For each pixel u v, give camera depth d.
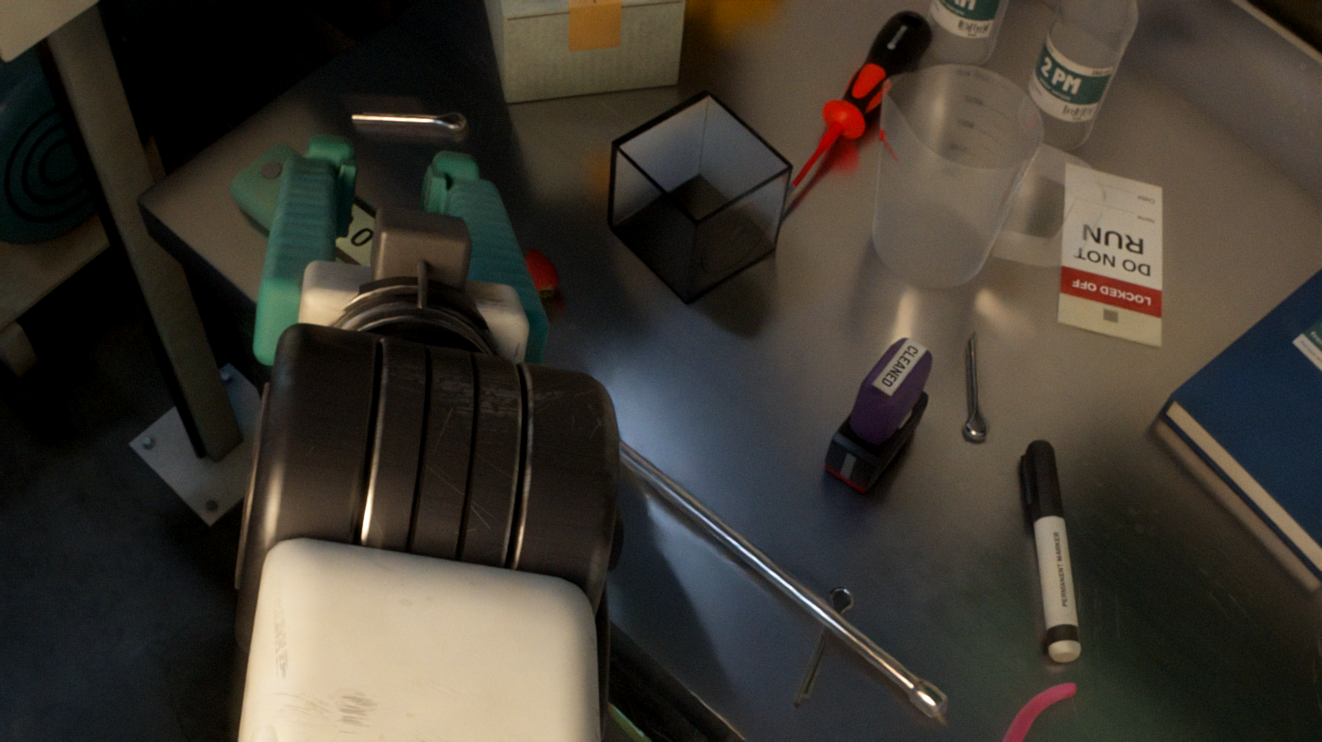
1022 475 0.820
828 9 0.963
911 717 0.761
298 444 0.328
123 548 1.791
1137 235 0.890
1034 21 0.968
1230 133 0.935
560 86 0.910
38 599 1.761
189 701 1.715
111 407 1.870
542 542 0.343
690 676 0.767
